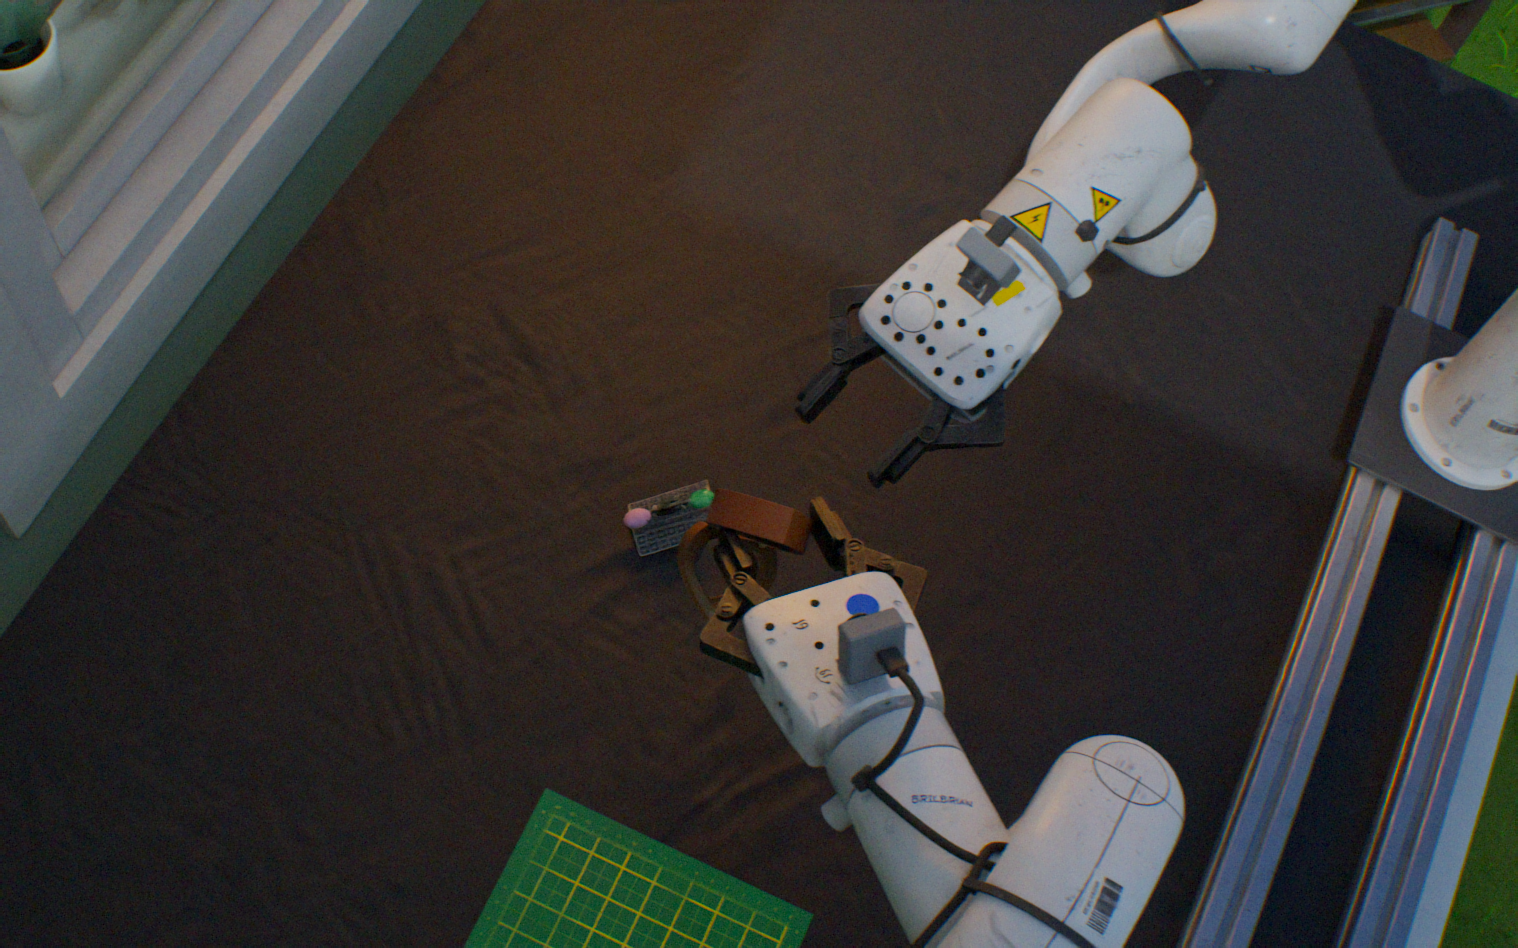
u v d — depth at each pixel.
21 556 1.443
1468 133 1.544
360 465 1.340
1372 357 1.418
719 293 1.427
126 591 1.283
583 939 1.165
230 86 1.465
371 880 1.183
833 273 1.441
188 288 1.489
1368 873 1.172
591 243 1.448
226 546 1.303
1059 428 1.375
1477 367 1.241
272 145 1.520
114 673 1.251
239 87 1.465
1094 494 1.346
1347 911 1.176
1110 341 1.417
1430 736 1.212
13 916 1.161
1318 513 1.344
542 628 1.279
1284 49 1.041
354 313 1.408
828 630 0.960
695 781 1.225
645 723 1.245
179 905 1.170
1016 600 1.300
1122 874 0.788
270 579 1.291
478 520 1.320
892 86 1.542
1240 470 1.361
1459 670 1.245
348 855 1.191
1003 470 1.355
